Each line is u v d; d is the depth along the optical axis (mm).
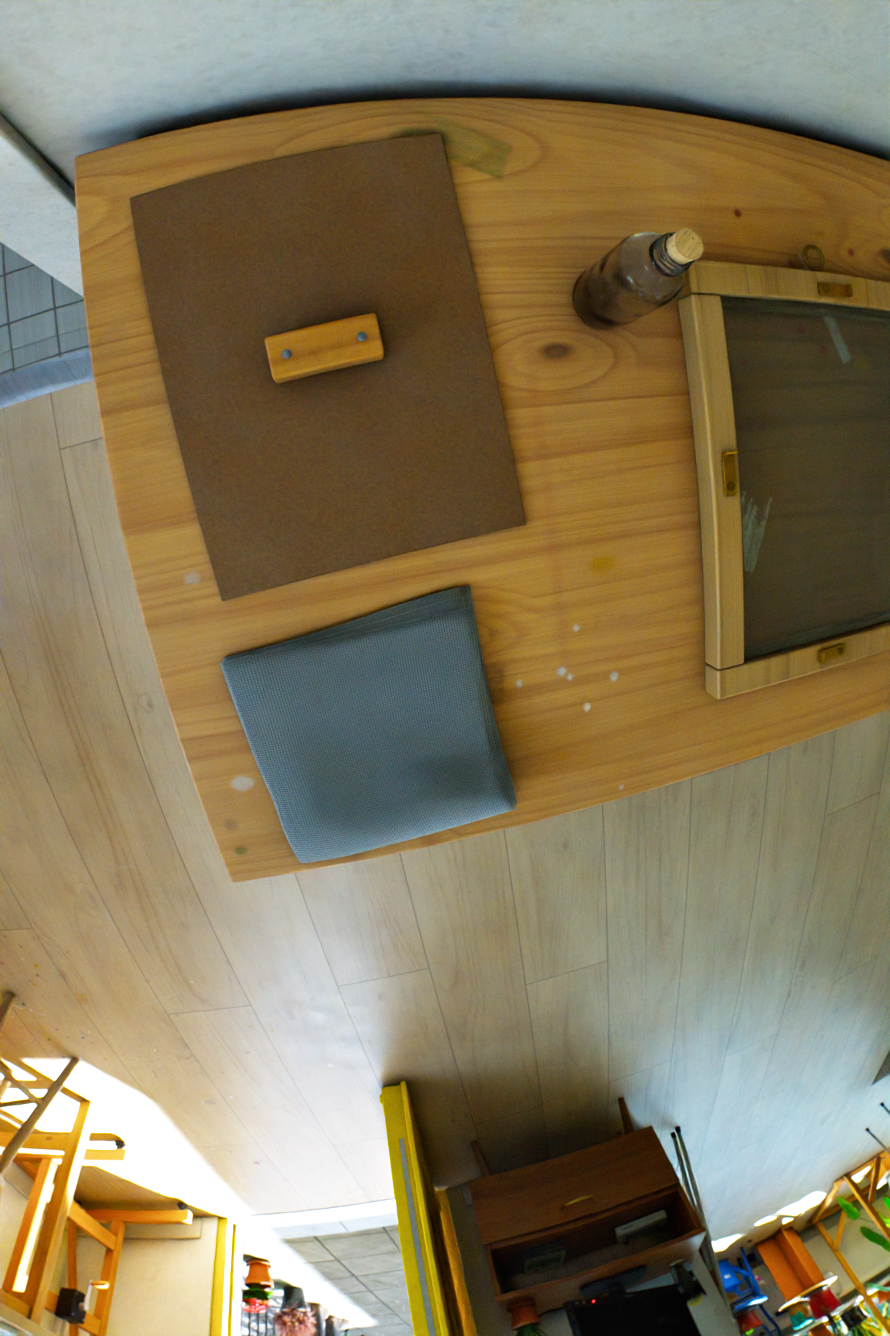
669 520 358
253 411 292
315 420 300
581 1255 1391
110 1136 1379
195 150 247
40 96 185
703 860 1471
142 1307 1173
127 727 1081
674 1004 1632
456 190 282
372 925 1313
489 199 287
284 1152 1517
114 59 181
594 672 374
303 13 188
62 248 335
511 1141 1702
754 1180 2378
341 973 1337
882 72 226
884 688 438
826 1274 2687
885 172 321
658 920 1499
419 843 382
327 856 359
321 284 281
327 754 345
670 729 398
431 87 271
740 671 377
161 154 243
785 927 1647
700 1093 1860
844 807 1553
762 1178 2400
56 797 1083
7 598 966
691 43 229
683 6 197
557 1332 1140
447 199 280
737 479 341
